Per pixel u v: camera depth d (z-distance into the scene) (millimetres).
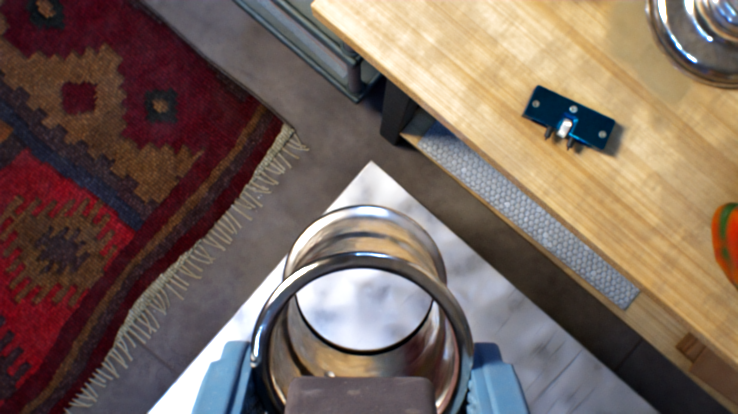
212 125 1509
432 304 297
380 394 158
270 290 779
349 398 157
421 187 1514
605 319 1513
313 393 158
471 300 780
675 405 1512
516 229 1294
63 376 1503
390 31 614
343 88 1347
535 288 1513
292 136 1514
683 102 614
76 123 1505
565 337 780
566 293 1513
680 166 614
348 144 1514
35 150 1505
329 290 779
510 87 614
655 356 1512
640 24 614
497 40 614
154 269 1506
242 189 1508
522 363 779
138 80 1508
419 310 779
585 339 1512
